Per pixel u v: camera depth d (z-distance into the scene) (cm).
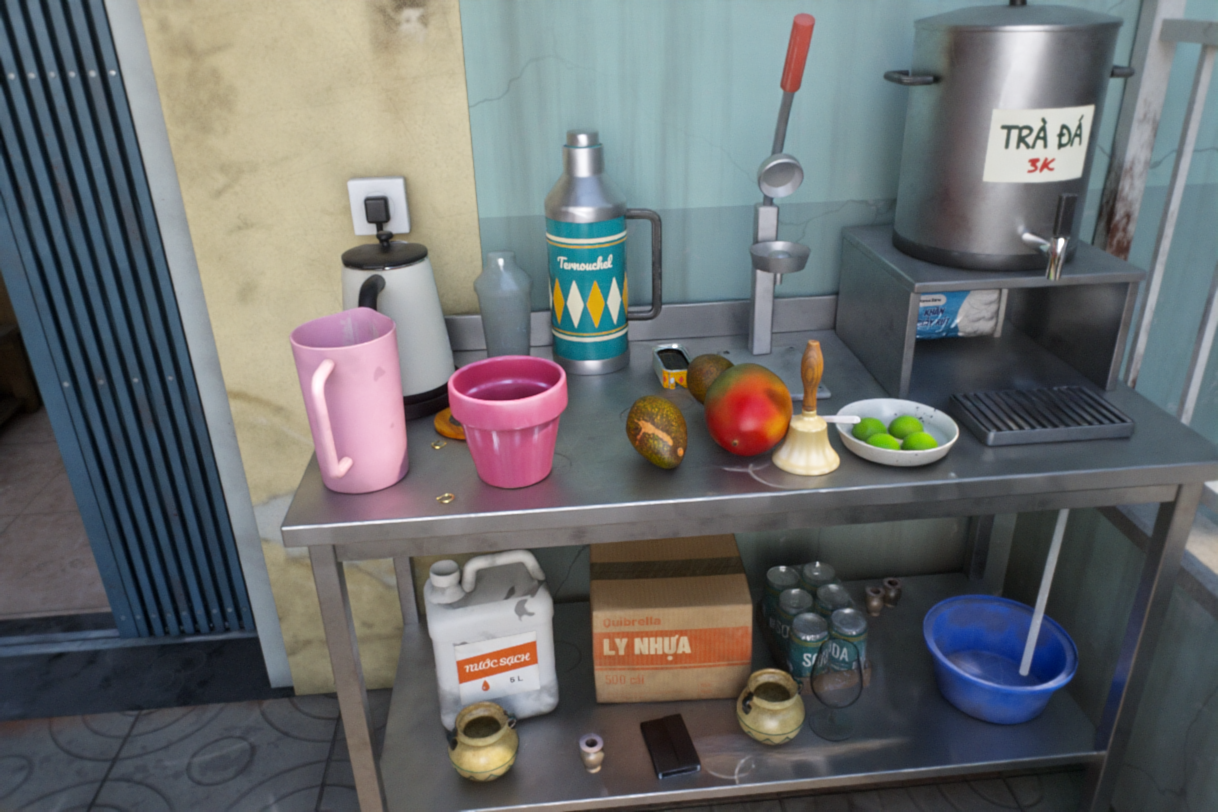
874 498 107.8
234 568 191.9
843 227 144.9
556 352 140.4
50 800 159.8
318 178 139.6
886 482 107.6
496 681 139.6
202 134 135.4
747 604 140.0
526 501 105.8
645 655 142.9
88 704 181.0
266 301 147.0
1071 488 109.7
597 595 142.9
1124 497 114.1
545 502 105.5
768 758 136.3
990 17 112.6
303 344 107.3
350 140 137.6
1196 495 114.4
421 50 133.2
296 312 148.2
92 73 149.1
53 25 148.6
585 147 127.4
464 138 139.0
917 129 123.0
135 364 171.0
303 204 141.0
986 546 171.3
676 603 140.4
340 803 157.6
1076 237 124.2
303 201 140.8
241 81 132.8
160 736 172.8
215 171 137.8
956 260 123.1
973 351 143.4
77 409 173.8
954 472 109.3
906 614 165.7
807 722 142.6
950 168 119.5
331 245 144.1
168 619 195.8
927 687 148.8
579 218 128.3
